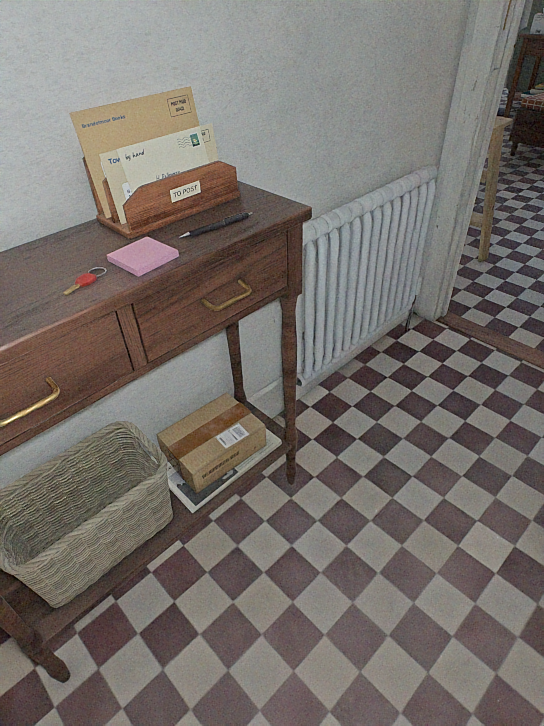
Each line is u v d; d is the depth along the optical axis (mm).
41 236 791
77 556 891
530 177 3073
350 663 1014
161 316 722
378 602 1106
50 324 593
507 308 1978
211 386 1287
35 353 604
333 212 1199
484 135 1496
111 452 1075
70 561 881
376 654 1025
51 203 778
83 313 615
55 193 775
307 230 1140
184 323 763
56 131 735
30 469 992
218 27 841
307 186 1192
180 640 1061
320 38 1009
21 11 638
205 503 1109
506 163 3286
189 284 732
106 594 962
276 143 1057
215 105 907
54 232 803
